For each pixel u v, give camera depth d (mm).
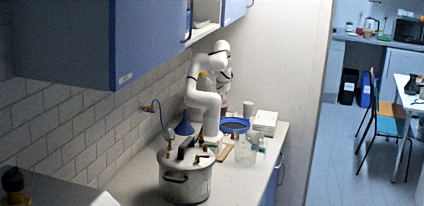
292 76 2524
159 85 2248
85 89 1573
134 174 1925
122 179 1877
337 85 5605
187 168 1659
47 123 1375
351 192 3656
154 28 1272
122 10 1068
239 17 2271
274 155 2182
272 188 2486
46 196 975
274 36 2480
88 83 1119
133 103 1984
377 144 4606
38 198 964
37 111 1315
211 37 2587
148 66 1276
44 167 1391
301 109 2571
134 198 1746
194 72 2123
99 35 1066
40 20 1102
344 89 5640
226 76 2381
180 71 2517
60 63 1125
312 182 3792
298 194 2737
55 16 1085
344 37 5349
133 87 1957
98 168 1755
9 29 1131
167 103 2399
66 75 1131
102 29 1059
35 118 1310
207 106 2068
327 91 5668
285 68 2521
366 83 5525
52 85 1372
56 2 1072
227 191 1843
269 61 2535
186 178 1658
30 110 1280
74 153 1562
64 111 1461
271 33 2480
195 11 2003
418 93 3886
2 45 1115
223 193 1827
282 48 2489
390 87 5373
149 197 1761
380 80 5547
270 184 2341
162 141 2255
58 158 1465
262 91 2604
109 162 1842
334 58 5508
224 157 2100
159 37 1318
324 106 5624
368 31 5295
